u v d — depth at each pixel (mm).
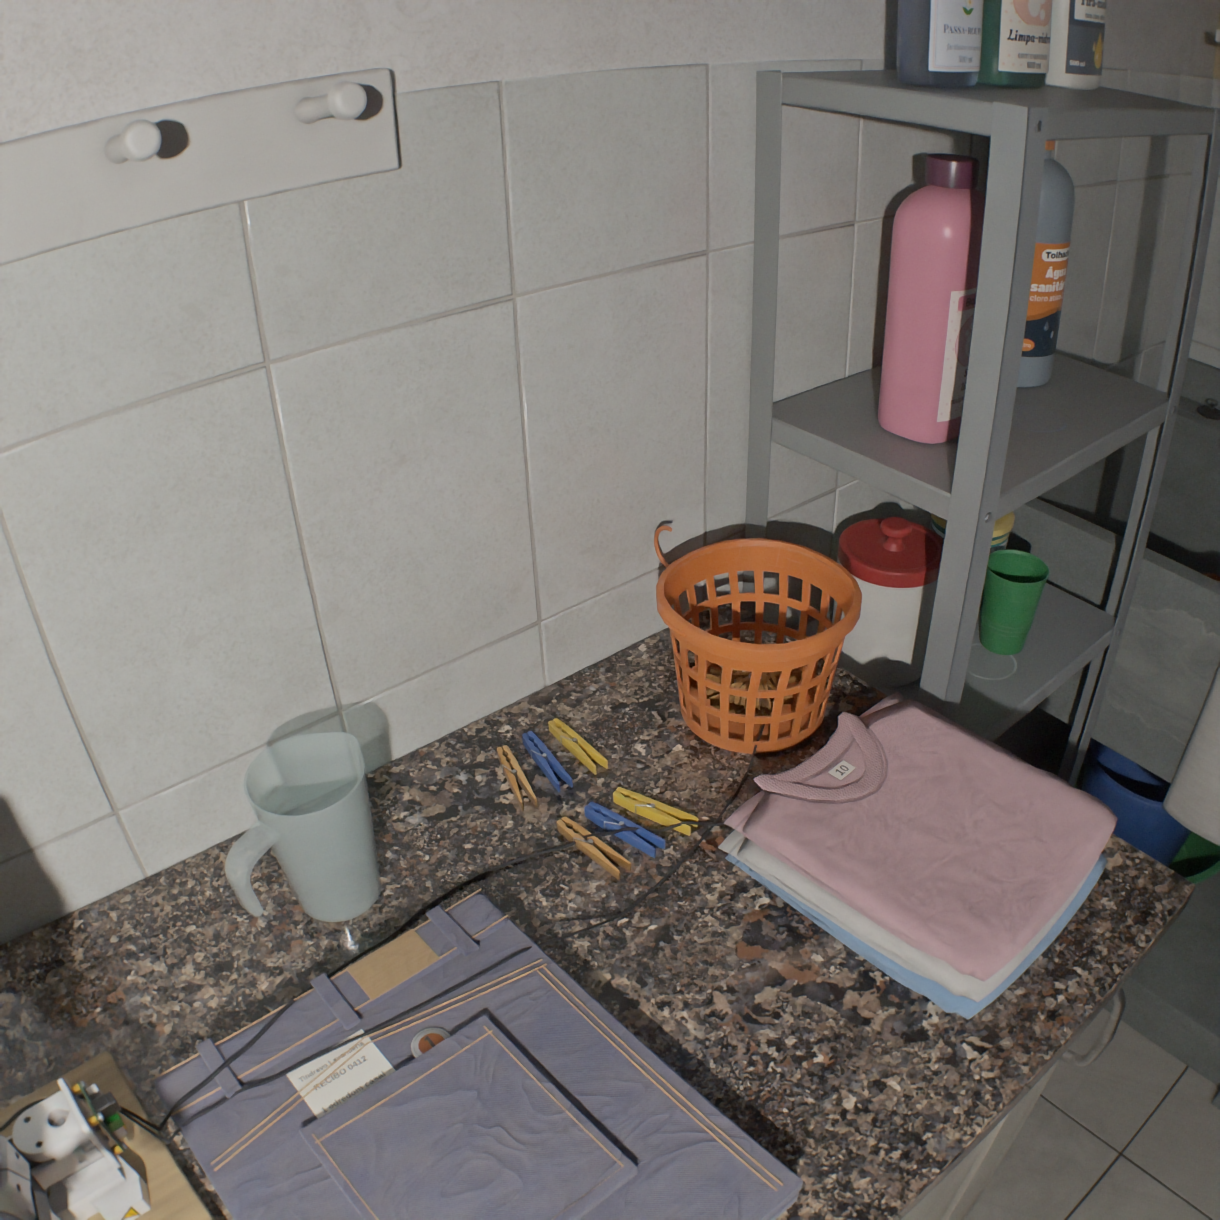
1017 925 633
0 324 532
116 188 529
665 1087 570
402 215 678
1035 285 966
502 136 701
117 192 530
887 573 1012
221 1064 568
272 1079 566
